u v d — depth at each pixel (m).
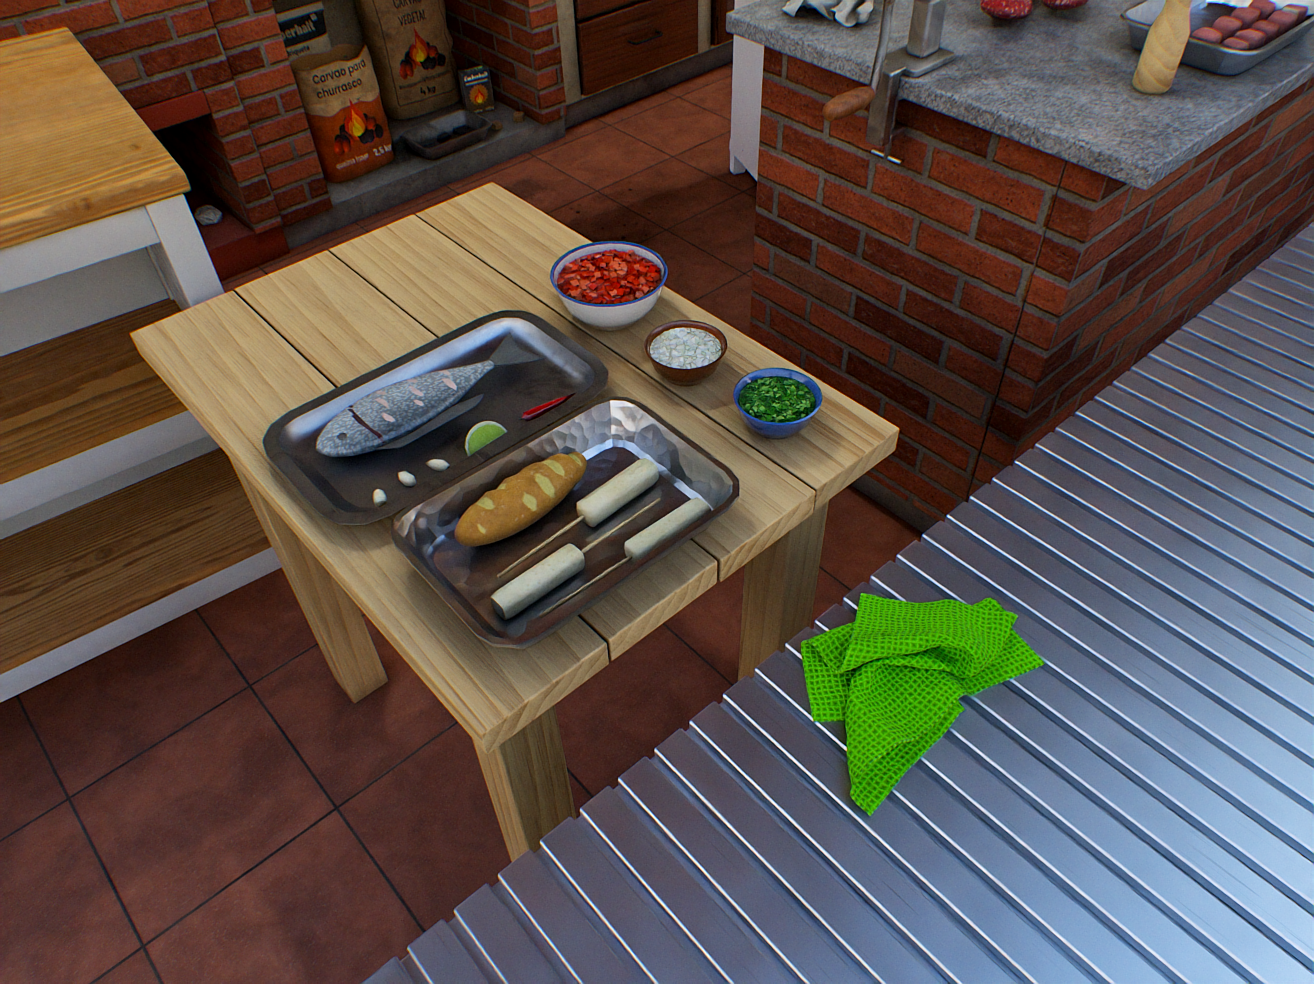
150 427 1.394
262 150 2.546
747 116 2.796
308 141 2.618
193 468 1.766
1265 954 0.649
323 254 1.327
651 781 0.746
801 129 1.607
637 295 1.145
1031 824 0.716
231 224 2.680
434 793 1.583
